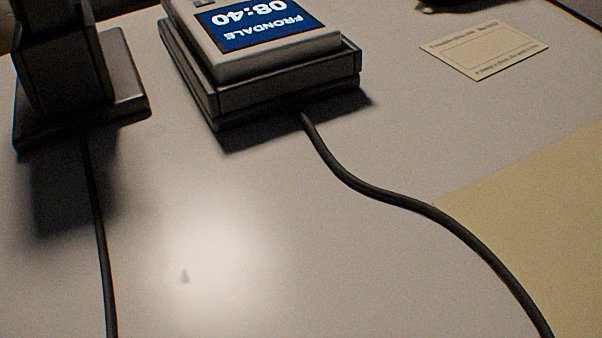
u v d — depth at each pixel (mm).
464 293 186
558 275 187
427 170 241
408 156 249
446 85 297
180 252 209
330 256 204
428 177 237
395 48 335
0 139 280
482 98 286
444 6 387
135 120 285
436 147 253
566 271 188
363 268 199
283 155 254
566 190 223
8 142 277
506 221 212
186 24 295
